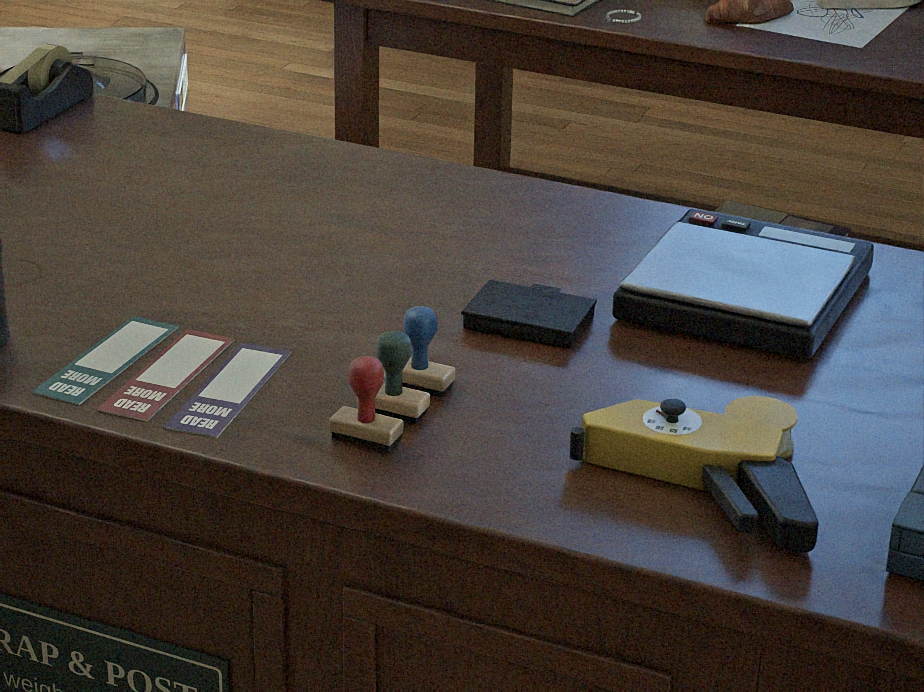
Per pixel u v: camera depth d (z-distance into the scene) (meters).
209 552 1.865
